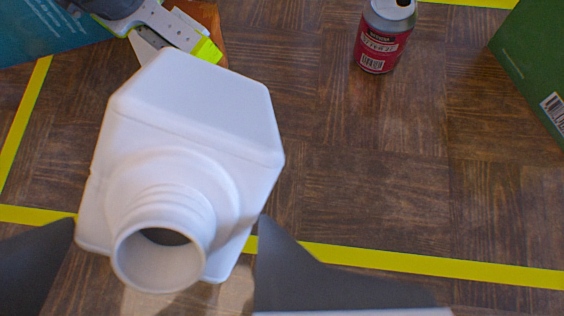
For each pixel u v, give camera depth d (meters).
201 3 0.361
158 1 0.308
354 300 0.079
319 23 0.588
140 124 0.114
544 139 0.510
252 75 0.560
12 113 0.551
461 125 0.521
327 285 0.083
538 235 0.467
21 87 0.566
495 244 0.465
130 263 0.110
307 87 0.550
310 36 0.580
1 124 0.546
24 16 0.508
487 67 0.552
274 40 0.580
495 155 0.504
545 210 0.477
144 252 0.118
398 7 0.456
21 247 0.104
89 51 0.585
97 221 0.126
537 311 0.437
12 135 0.538
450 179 0.495
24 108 0.553
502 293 0.445
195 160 0.116
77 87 0.563
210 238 0.110
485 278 0.451
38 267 0.111
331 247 0.470
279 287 0.083
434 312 0.072
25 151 0.529
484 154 0.505
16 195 0.507
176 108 0.121
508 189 0.488
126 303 0.455
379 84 0.547
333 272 0.090
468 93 0.538
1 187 0.512
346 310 0.076
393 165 0.504
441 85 0.544
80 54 0.583
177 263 0.118
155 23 0.300
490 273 0.453
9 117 0.549
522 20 0.484
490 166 0.499
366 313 0.072
